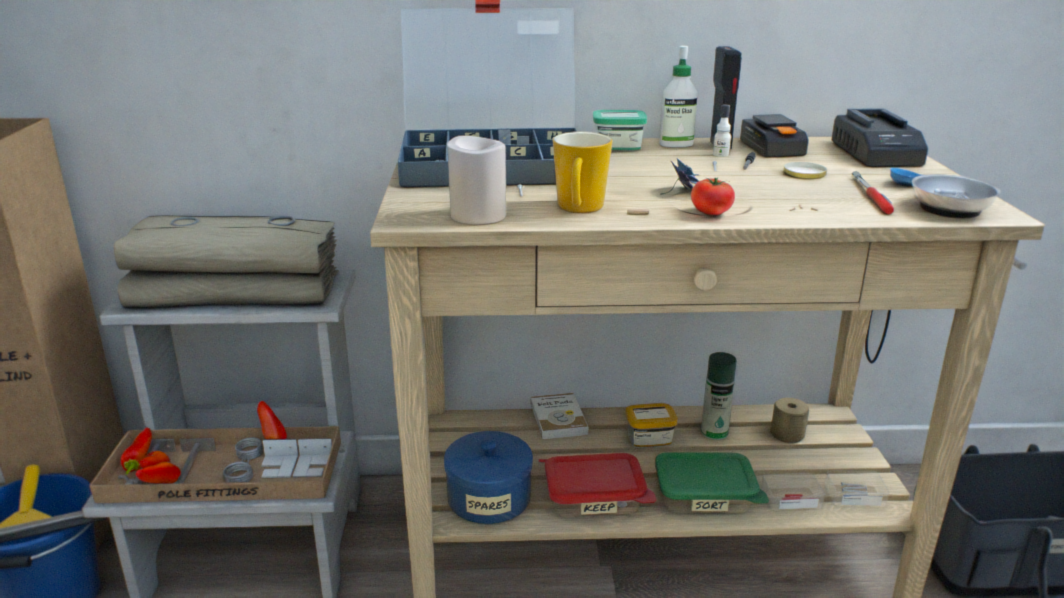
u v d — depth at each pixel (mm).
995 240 1174
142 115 1521
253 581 1561
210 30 1465
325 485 1387
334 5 1455
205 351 1724
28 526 1375
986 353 1250
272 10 1455
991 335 1237
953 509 1509
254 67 1493
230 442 1516
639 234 1123
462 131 1448
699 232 1125
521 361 1762
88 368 1607
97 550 1634
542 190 1271
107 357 1722
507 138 1433
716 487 1415
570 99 1538
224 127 1535
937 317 1756
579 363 1769
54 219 1492
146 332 1515
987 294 1208
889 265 1194
